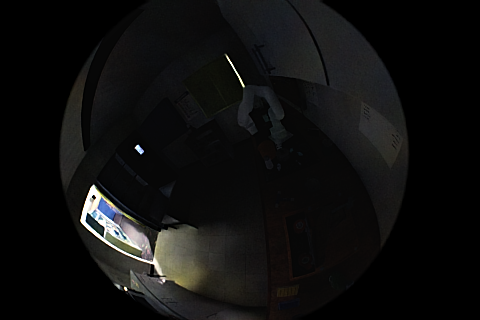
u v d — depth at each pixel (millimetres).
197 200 2206
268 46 298
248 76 1824
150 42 533
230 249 1181
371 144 212
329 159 555
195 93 1879
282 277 249
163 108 2041
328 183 469
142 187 2052
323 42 74
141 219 1652
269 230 482
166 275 938
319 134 732
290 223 438
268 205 594
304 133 833
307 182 546
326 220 288
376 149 178
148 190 2188
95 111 541
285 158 722
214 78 1720
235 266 951
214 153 2500
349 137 394
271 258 359
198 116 2392
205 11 455
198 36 1088
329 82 141
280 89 1285
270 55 348
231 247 1201
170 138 2566
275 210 550
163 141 2601
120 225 3385
